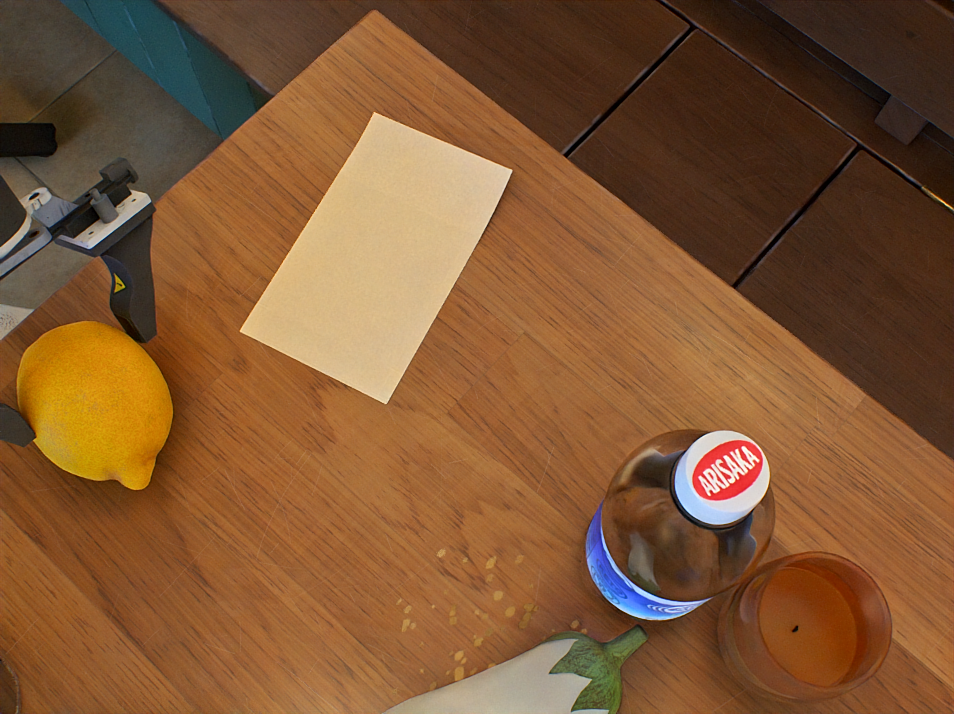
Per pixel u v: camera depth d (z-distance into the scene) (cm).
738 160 103.7
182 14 108.8
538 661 54.8
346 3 109.4
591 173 103.1
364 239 67.5
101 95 156.6
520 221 68.0
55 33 160.1
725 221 101.5
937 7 89.1
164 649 59.3
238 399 64.0
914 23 91.4
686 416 63.9
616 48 107.8
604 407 64.0
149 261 59.8
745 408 64.1
